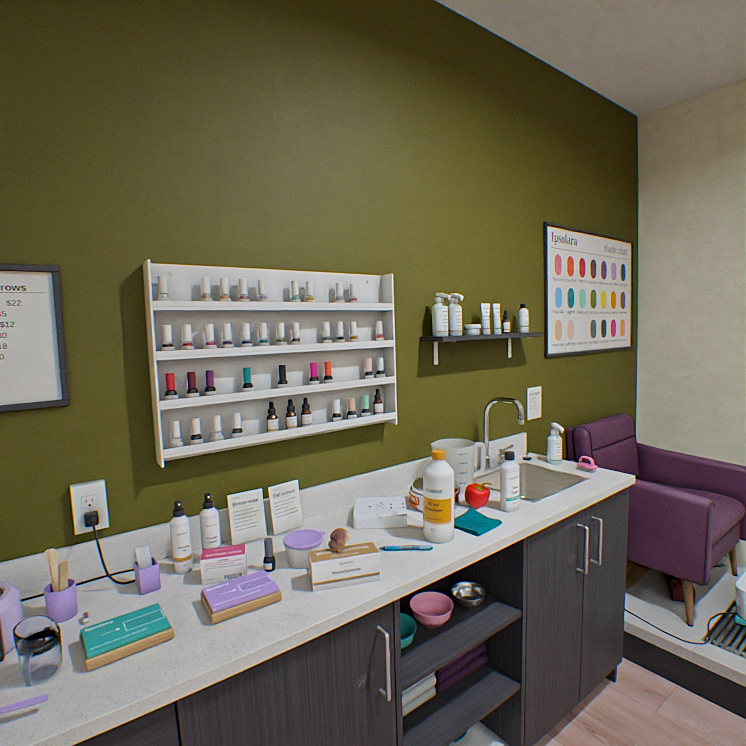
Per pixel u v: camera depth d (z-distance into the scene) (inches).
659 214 105.60
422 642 49.75
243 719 33.76
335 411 58.63
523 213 82.41
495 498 62.20
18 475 40.59
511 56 78.65
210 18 48.48
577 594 62.21
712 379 99.56
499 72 76.92
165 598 40.26
